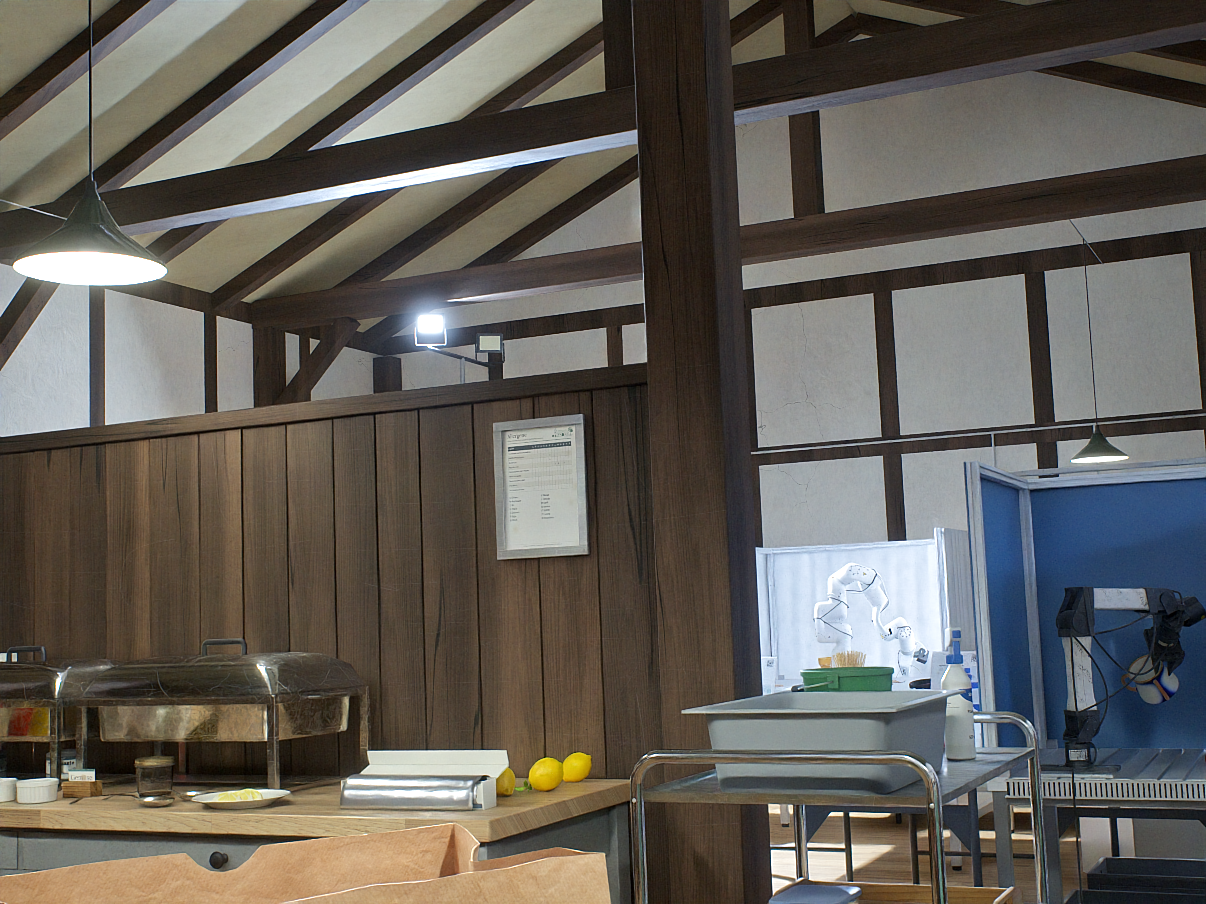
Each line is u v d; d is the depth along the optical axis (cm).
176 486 411.1
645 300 350.4
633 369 353.6
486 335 1180.9
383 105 967.3
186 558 407.6
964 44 658.4
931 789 245.7
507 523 365.3
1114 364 1063.9
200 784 366.6
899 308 1133.7
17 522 435.0
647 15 356.2
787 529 1157.3
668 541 343.0
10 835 335.4
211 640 368.9
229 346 1143.1
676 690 339.2
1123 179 896.8
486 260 1255.1
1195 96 1024.8
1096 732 392.6
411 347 1317.9
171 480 412.0
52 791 341.8
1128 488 462.2
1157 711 453.6
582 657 354.6
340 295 1134.3
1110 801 382.6
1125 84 1045.2
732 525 340.0
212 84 891.5
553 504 360.3
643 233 352.0
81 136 890.8
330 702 360.3
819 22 1128.3
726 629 335.3
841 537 1138.5
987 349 1103.0
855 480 1137.5
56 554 427.6
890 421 1129.3
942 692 301.5
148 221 852.2
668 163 350.7
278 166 814.9
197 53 863.8
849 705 310.4
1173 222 1054.8
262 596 395.8
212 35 854.5
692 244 346.4
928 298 1124.8
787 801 258.5
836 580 758.8
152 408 1062.9
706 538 339.1
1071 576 467.1
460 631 369.2
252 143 969.8
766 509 1165.9
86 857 325.5
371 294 1122.2
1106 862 595.3
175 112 902.1
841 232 969.2
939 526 1107.5
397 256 1176.6
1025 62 654.2
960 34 659.5
